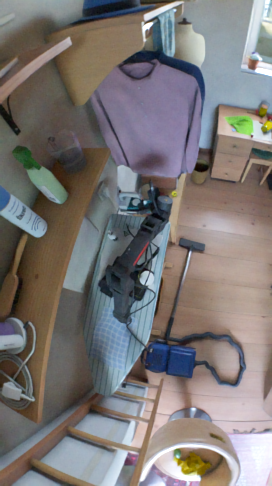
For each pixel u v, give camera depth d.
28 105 0.395
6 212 0.353
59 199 0.511
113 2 0.284
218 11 0.825
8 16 0.124
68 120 0.597
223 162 1.891
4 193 0.331
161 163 0.985
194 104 0.640
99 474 0.411
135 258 0.640
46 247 0.488
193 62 1.072
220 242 1.994
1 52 0.225
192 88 0.557
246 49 1.174
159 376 1.581
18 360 0.381
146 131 0.794
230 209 2.120
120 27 0.323
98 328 0.934
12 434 0.383
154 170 1.061
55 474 0.313
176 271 1.903
